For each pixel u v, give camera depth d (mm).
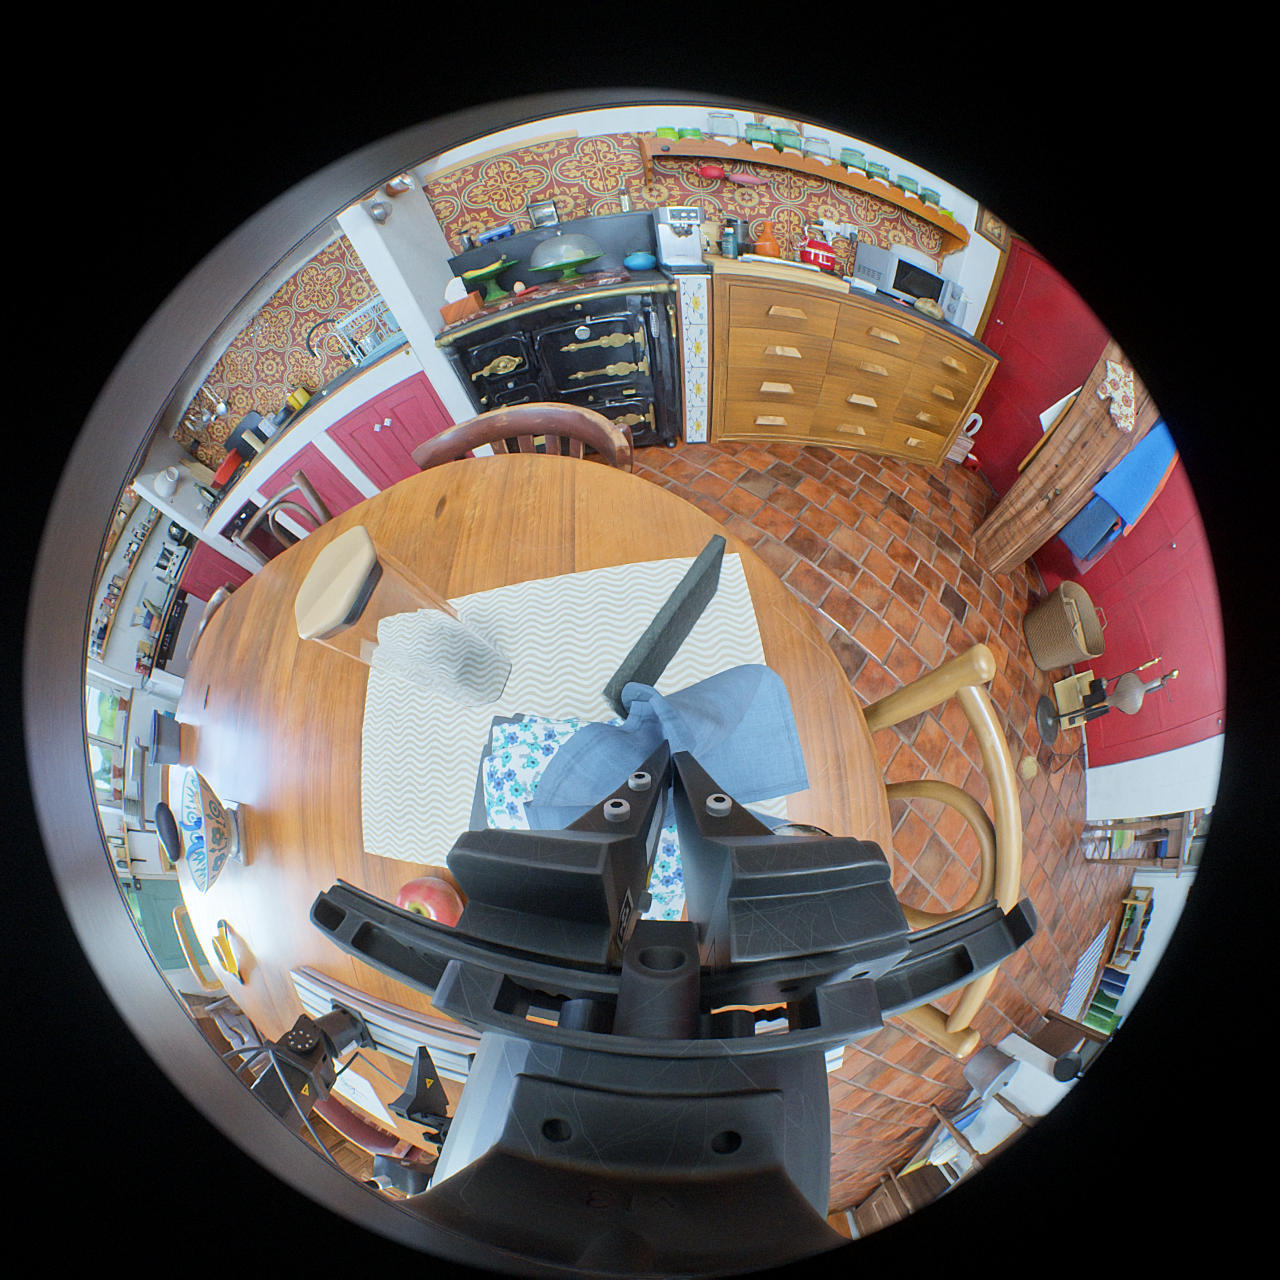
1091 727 617
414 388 890
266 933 295
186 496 743
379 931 54
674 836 270
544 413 467
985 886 154
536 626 354
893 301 438
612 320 738
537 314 699
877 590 1078
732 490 1283
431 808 318
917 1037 535
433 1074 141
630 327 769
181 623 977
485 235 448
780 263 493
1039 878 590
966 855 757
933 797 245
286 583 498
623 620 341
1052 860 585
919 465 1222
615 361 920
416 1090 113
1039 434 527
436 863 301
